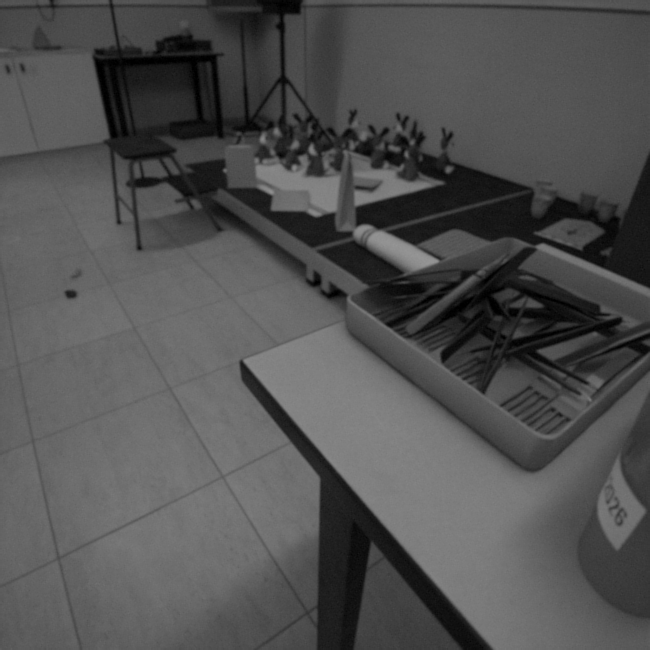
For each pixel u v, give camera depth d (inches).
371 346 15.01
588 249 74.39
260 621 33.85
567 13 84.03
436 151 122.73
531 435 10.65
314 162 100.85
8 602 33.83
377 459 11.53
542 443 10.57
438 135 120.34
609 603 8.60
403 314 15.72
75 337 63.07
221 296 73.33
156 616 33.78
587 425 12.10
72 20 140.03
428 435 12.24
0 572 35.74
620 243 51.11
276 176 102.13
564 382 13.16
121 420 50.50
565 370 13.48
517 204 91.78
